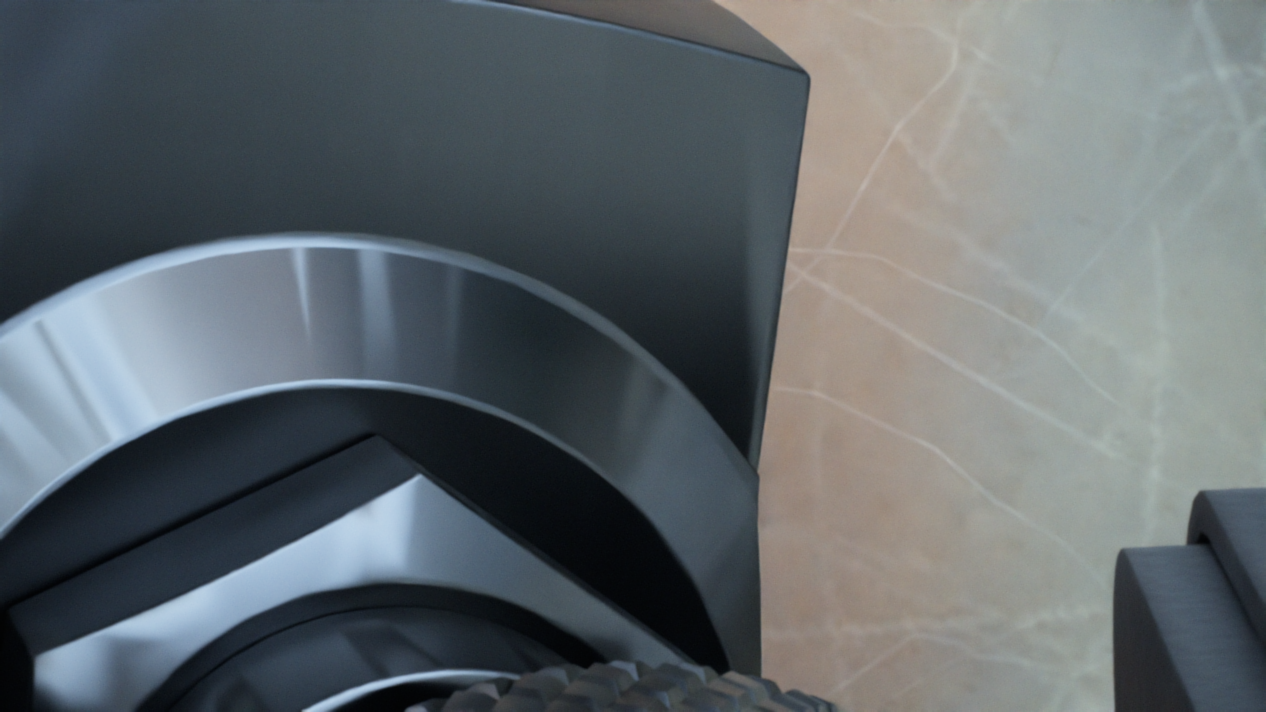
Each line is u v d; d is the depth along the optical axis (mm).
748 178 108
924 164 140
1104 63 142
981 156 141
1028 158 141
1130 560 91
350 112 105
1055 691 146
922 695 144
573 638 98
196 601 95
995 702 145
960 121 140
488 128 106
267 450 102
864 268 140
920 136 140
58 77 102
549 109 106
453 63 105
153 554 99
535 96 106
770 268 109
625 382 107
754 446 110
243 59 104
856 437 141
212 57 103
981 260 142
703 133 108
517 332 106
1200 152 143
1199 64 143
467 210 106
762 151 108
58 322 103
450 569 97
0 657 101
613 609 98
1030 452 144
